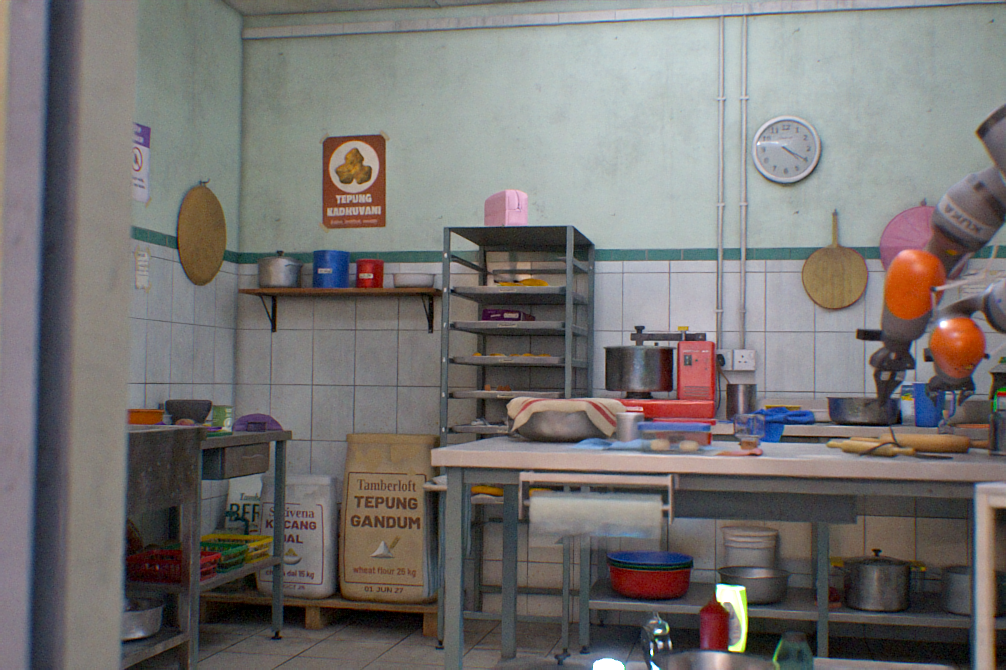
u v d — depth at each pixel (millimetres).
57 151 1658
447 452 2853
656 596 4559
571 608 5152
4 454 1567
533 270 5224
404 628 4976
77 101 1657
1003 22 4892
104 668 1734
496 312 4788
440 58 5372
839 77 5015
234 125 5479
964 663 4478
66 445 1637
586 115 5227
